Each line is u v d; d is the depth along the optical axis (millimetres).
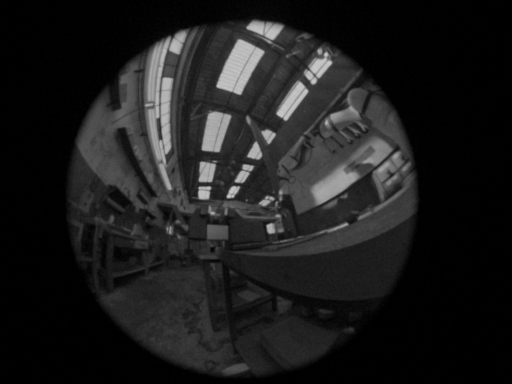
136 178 1393
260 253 115
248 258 136
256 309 604
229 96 2540
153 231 2442
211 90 2090
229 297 327
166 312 318
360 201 294
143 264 1029
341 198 435
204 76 1424
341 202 432
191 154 4850
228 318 247
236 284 954
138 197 1564
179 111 2257
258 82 2021
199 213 236
